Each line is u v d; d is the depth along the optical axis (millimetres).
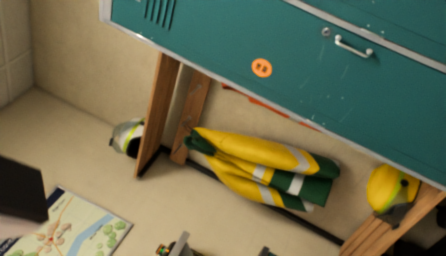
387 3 1244
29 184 85
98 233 2316
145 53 2366
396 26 1270
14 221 80
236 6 1425
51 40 2587
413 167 1533
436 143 1445
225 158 2334
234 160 2316
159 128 2518
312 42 1397
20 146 2564
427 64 1303
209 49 1566
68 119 2787
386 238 2004
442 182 1526
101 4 1637
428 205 1772
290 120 2254
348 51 1369
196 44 1575
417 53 1297
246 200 2722
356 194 2382
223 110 2392
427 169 1517
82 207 2392
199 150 2317
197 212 2569
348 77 1421
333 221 2576
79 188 2475
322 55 1410
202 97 2324
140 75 2478
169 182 2660
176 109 2528
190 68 2306
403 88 1374
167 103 2412
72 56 2599
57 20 2473
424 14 1226
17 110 2733
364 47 1342
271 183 2281
